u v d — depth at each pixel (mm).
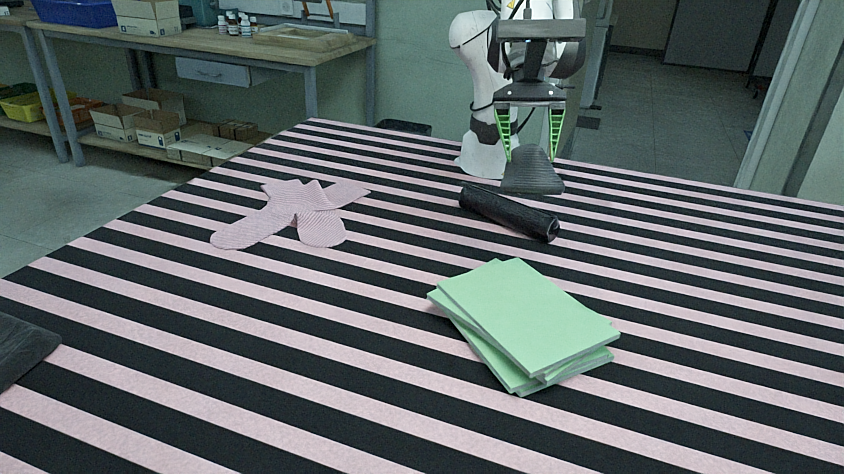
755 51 5738
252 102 3545
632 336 828
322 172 1330
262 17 3205
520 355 712
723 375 762
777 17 5546
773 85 2525
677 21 5873
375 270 956
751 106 5437
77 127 3458
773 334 849
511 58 874
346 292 894
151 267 931
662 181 1383
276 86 3424
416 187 1278
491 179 1342
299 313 839
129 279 897
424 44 2965
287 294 881
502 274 882
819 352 816
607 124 4659
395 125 3138
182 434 631
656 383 742
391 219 1129
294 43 2594
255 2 3161
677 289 948
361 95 3240
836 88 1982
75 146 3277
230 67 2601
